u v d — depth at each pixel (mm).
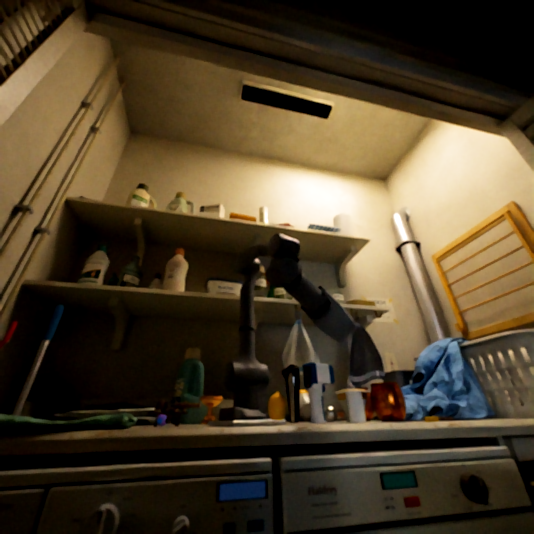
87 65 1251
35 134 956
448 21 1317
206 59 969
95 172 1447
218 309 1227
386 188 2287
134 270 1235
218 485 493
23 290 982
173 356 1229
